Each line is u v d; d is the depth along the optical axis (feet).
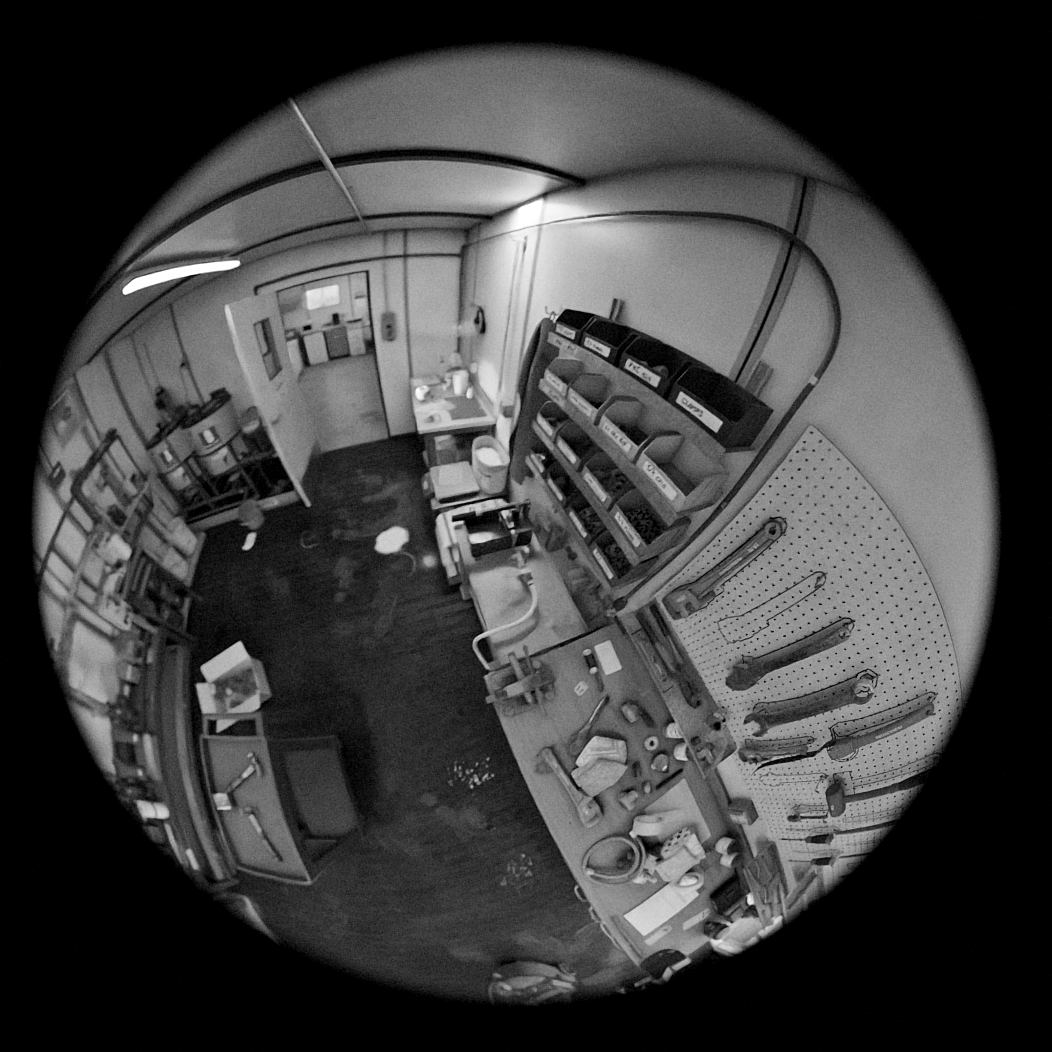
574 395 2.532
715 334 1.480
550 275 3.051
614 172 1.234
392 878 1.977
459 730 4.507
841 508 0.922
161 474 4.181
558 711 2.655
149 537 3.714
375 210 2.677
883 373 0.445
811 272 0.560
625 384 1.850
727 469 1.791
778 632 1.421
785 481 1.287
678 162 0.679
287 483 7.492
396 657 5.296
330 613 5.619
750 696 1.625
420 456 9.806
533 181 1.854
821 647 0.983
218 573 5.383
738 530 1.732
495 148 1.036
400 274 5.781
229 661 3.659
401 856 2.426
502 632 3.590
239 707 3.145
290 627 5.130
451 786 3.704
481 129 0.686
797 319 0.845
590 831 1.696
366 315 16.833
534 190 2.179
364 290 15.191
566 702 2.730
